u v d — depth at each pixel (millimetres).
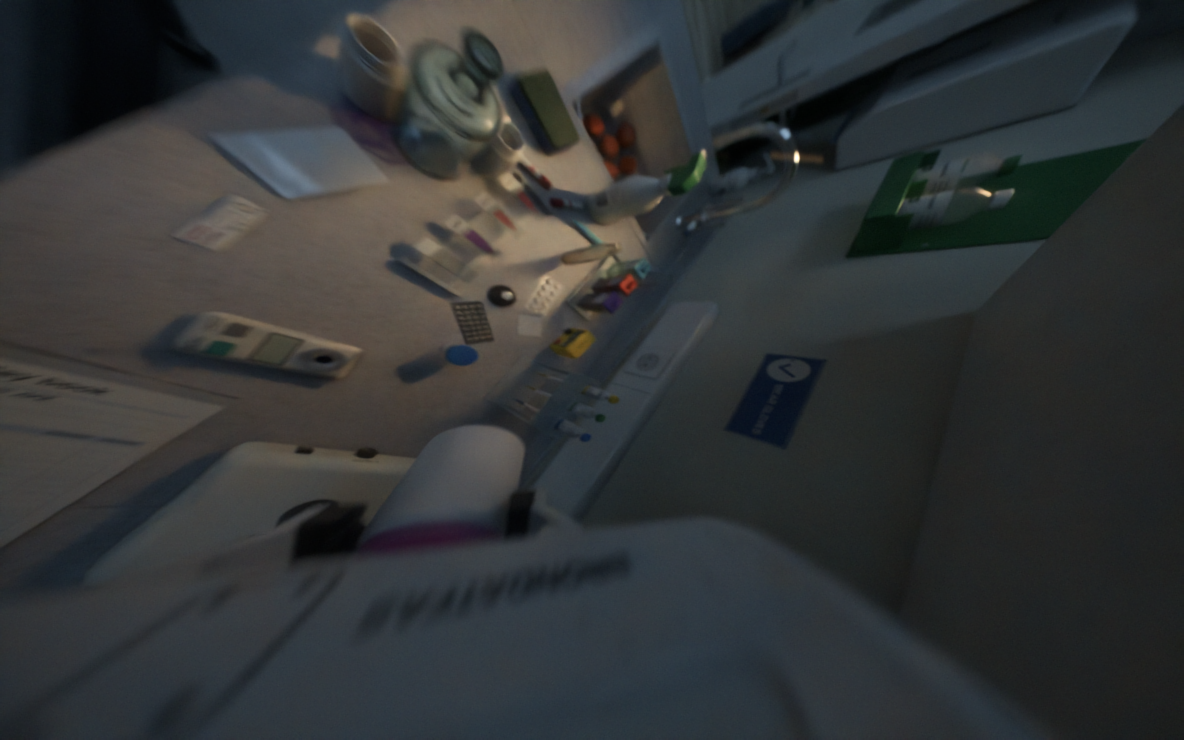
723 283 617
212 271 241
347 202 286
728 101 795
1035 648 117
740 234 710
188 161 218
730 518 328
